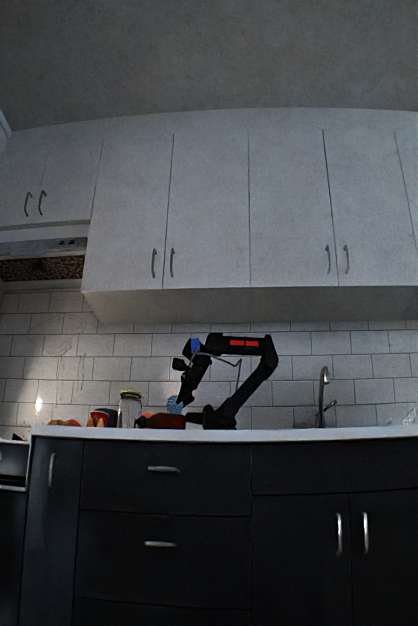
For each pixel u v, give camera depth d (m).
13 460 1.514
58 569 1.340
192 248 2.002
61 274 2.245
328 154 2.134
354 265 1.918
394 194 2.032
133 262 2.000
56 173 2.222
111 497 1.413
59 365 2.206
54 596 1.311
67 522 1.392
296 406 2.055
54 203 2.155
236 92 2.221
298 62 2.059
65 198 2.159
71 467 1.454
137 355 2.196
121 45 1.995
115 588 1.313
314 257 1.944
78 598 1.306
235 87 2.196
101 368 2.185
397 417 1.998
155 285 1.952
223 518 1.369
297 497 1.375
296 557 1.312
